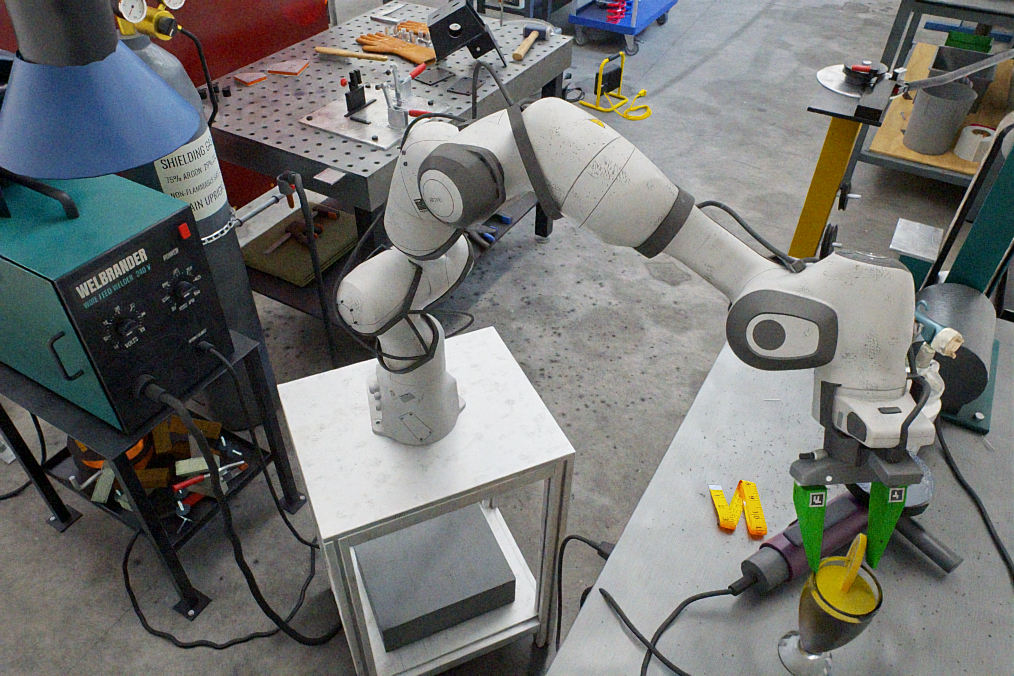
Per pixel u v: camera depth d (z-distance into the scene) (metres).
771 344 0.756
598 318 2.833
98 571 2.000
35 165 1.056
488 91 2.314
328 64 2.463
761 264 0.869
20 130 1.055
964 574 1.017
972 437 1.206
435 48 2.403
